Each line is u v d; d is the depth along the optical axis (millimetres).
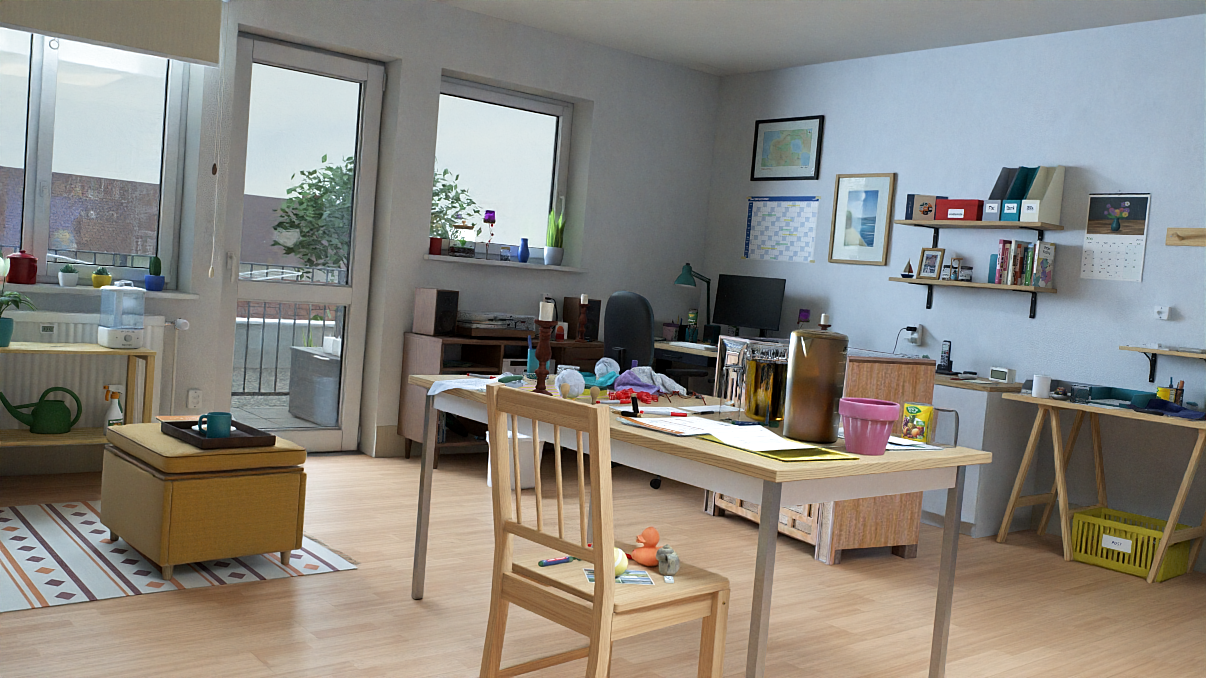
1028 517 5401
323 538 4124
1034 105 5491
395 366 5901
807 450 2497
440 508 4786
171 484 3399
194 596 3328
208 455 3468
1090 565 4738
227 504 3527
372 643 3053
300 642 3014
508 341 5822
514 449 2311
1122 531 4643
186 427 3787
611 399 3221
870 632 3533
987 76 5704
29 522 3986
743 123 7088
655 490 5600
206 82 5105
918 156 6025
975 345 5712
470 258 6075
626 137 6797
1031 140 5498
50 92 4848
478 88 6303
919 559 4586
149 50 4835
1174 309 4926
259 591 3428
